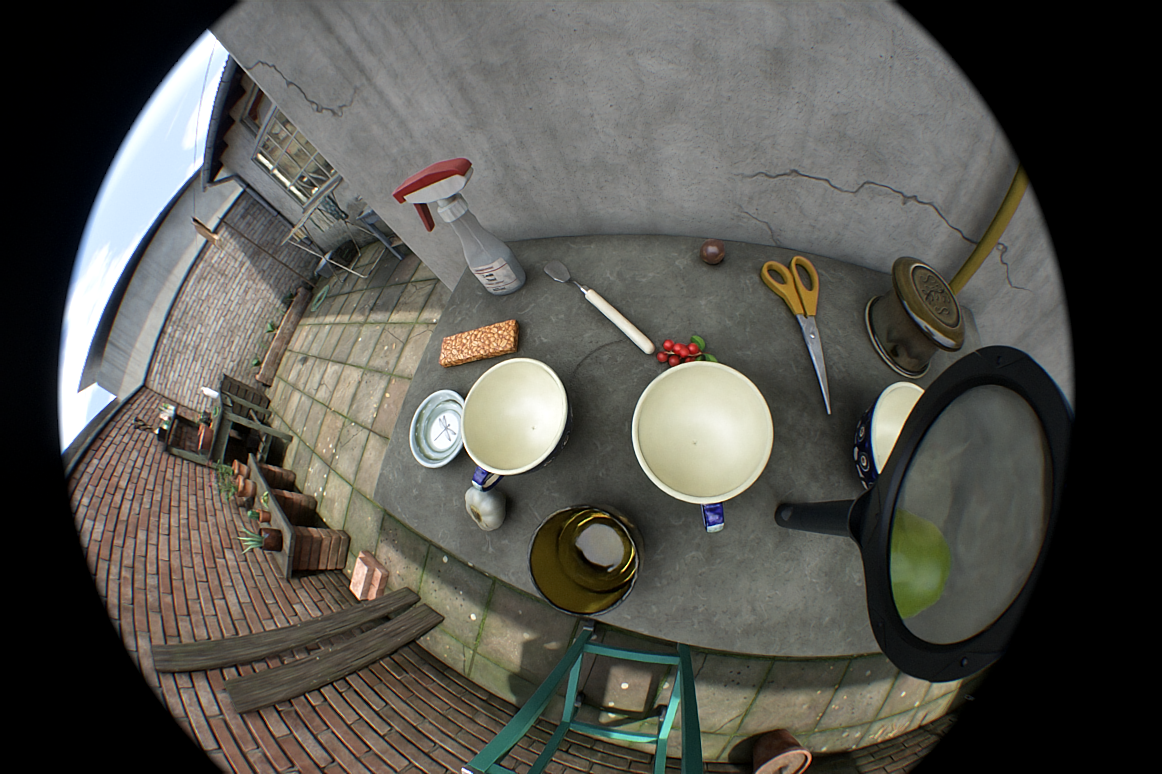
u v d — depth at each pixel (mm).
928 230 131
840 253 250
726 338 276
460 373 372
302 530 1123
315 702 370
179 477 782
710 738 535
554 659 875
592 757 549
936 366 165
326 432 1837
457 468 322
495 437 294
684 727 309
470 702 751
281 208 2271
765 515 207
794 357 244
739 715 551
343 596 1102
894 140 88
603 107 210
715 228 315
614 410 288
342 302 2568
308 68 121
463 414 266
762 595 181
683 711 366
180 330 1459
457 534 292
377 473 1493
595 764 511
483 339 360
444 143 280
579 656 668
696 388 241
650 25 112
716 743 512
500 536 277
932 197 98
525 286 392
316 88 157
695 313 297
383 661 786
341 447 1700
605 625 882
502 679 881
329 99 183
